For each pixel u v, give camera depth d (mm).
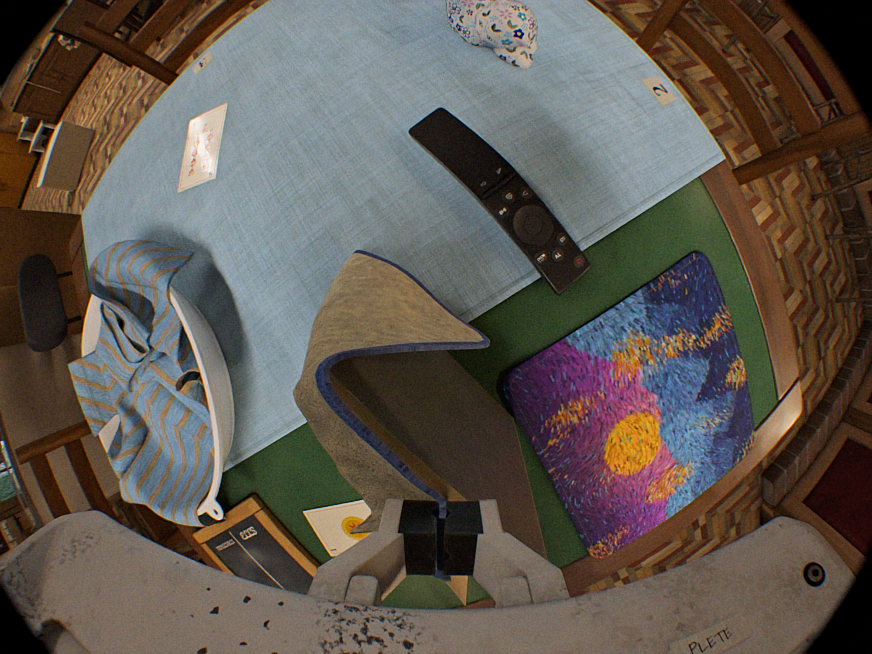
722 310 226
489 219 251
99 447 929
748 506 901
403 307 184
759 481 884
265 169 271
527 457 269
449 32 232
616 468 256
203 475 295
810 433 734
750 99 265
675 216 228
